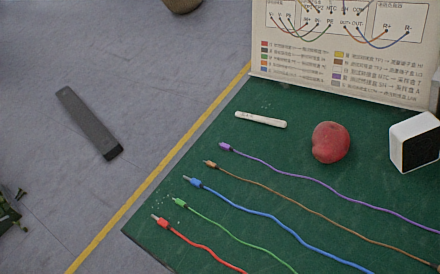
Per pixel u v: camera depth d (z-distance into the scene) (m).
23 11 5.041
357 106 0.797
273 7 0.866
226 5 3.022
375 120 0.756
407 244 0.578
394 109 0.757
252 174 0.779
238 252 0.673
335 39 0.786
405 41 0.692
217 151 0.860
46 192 2.262
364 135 0.742
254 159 0.801
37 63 3.657
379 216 0.623
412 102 0.719
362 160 0.706
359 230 0.620
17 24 4.748
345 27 0.763
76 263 1.811
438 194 0.612
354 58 0.771
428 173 0.642
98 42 3.459
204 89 2.373
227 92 2.267
